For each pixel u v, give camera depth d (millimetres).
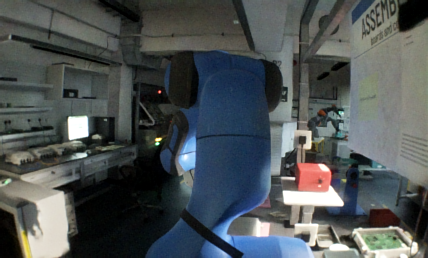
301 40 1330
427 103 247
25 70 2682
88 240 2664
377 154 401
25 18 2423
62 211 1614
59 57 3381
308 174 1109
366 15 442
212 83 416
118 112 4812
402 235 1046
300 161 1371
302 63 1338
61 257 1548
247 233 1184
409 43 284
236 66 491
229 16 4543
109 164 3458
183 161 821
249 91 403
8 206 1215
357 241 1093
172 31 4705
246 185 370
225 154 377
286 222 1433
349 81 9393
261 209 1653
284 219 1492
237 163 373
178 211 3885
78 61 3847
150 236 3000
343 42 4288
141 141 5493
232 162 373
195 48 4665
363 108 484
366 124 465
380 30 381
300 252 374
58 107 3410
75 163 2725
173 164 808
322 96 9544
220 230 358
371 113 439
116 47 4681
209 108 403
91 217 3300
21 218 1230
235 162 373
